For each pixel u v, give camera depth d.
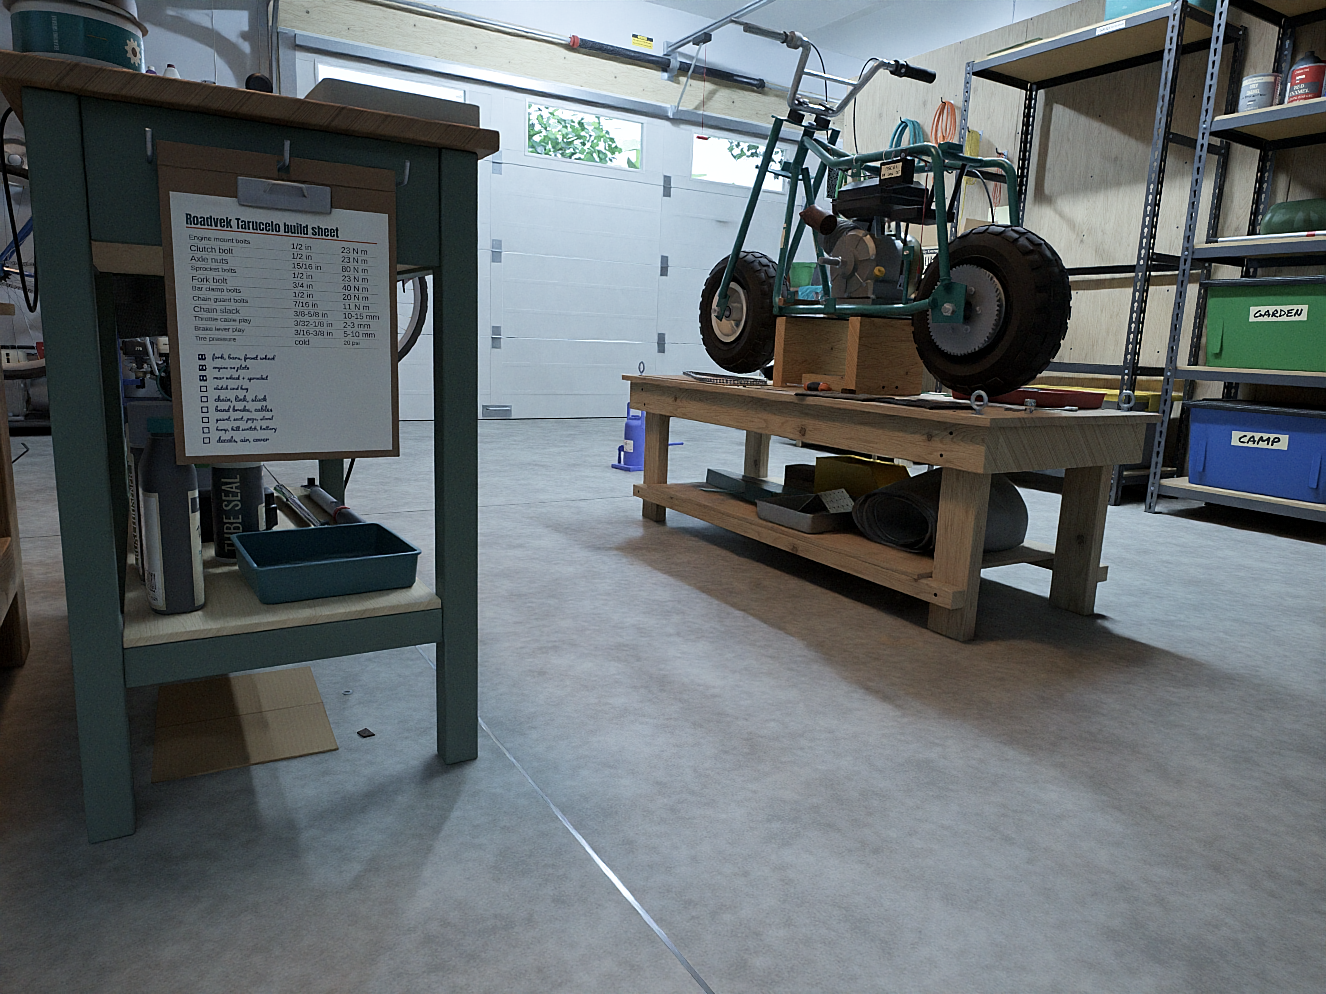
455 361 1.052
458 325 1.047
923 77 2.310
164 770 1.094
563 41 5.466
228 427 0.909
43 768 1.096
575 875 0.921
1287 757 1.261
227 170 0.868
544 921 0.847
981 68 3.685
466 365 1.060
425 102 0.986
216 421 0.902
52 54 0.808
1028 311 1.708
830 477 2.461
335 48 4.726
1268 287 2.846
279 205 0.892
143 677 0.945
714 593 1.965
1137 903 0.911
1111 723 1.354
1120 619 1.890
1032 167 4.052
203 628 0.970
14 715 1.237
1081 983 0.792
